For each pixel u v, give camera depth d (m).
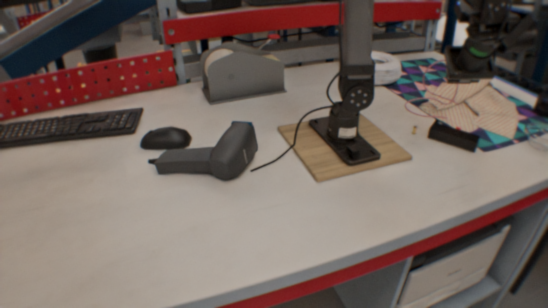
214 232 0.545
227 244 0.523
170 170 0.671
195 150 0.674
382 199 0.595
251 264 0.490
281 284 0.481
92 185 0.656
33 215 0.584
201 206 0.598
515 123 0.805
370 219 0.555
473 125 0.799
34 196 0.630
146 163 0.715
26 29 1.248
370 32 0.599
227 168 0.624
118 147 0.774
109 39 2.571
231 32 1.032
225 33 1.028
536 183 0.608
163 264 0.493
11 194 0.637
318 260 0.491
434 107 0.877
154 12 2.397
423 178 0.638
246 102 0.945
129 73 0.996
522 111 0.867
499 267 0.961
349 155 0.679
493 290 0.952
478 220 0.601
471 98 0.917
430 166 0.670
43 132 0.814
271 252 0.507
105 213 0.587
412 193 0.604
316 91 0.993
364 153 0.681
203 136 0.799
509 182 0.613
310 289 0.523
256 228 0.550
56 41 1.300
